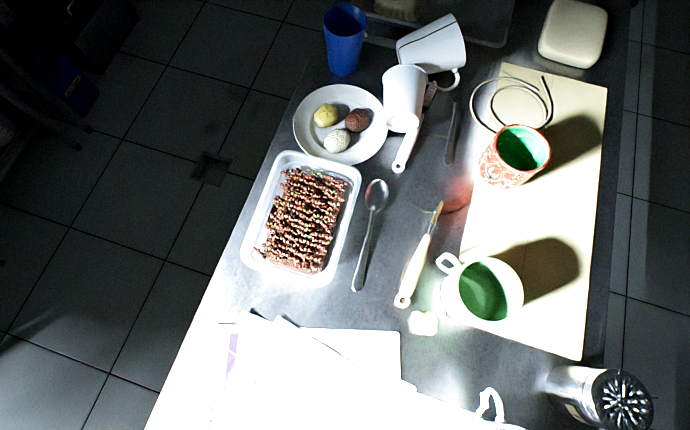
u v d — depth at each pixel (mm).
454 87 671
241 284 565
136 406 1296
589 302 554
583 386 442
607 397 422
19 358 1350
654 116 1697
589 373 448
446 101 677
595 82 691
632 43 1842
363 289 561
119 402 1300
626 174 1597
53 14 1640
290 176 566
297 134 635
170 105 1723
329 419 498
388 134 654
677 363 1339
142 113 1709
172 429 499
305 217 545
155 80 1772
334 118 644
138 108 1718
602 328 542
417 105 600
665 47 1833
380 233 591
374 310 551
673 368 1334
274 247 530
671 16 1902
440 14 745
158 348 1361
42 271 1459
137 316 1400
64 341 1370
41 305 1414
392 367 523
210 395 511
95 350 1359
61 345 1365
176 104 1725
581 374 458
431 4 754
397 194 614
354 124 636
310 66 706
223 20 1900
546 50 695
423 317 529
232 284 565
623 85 689
